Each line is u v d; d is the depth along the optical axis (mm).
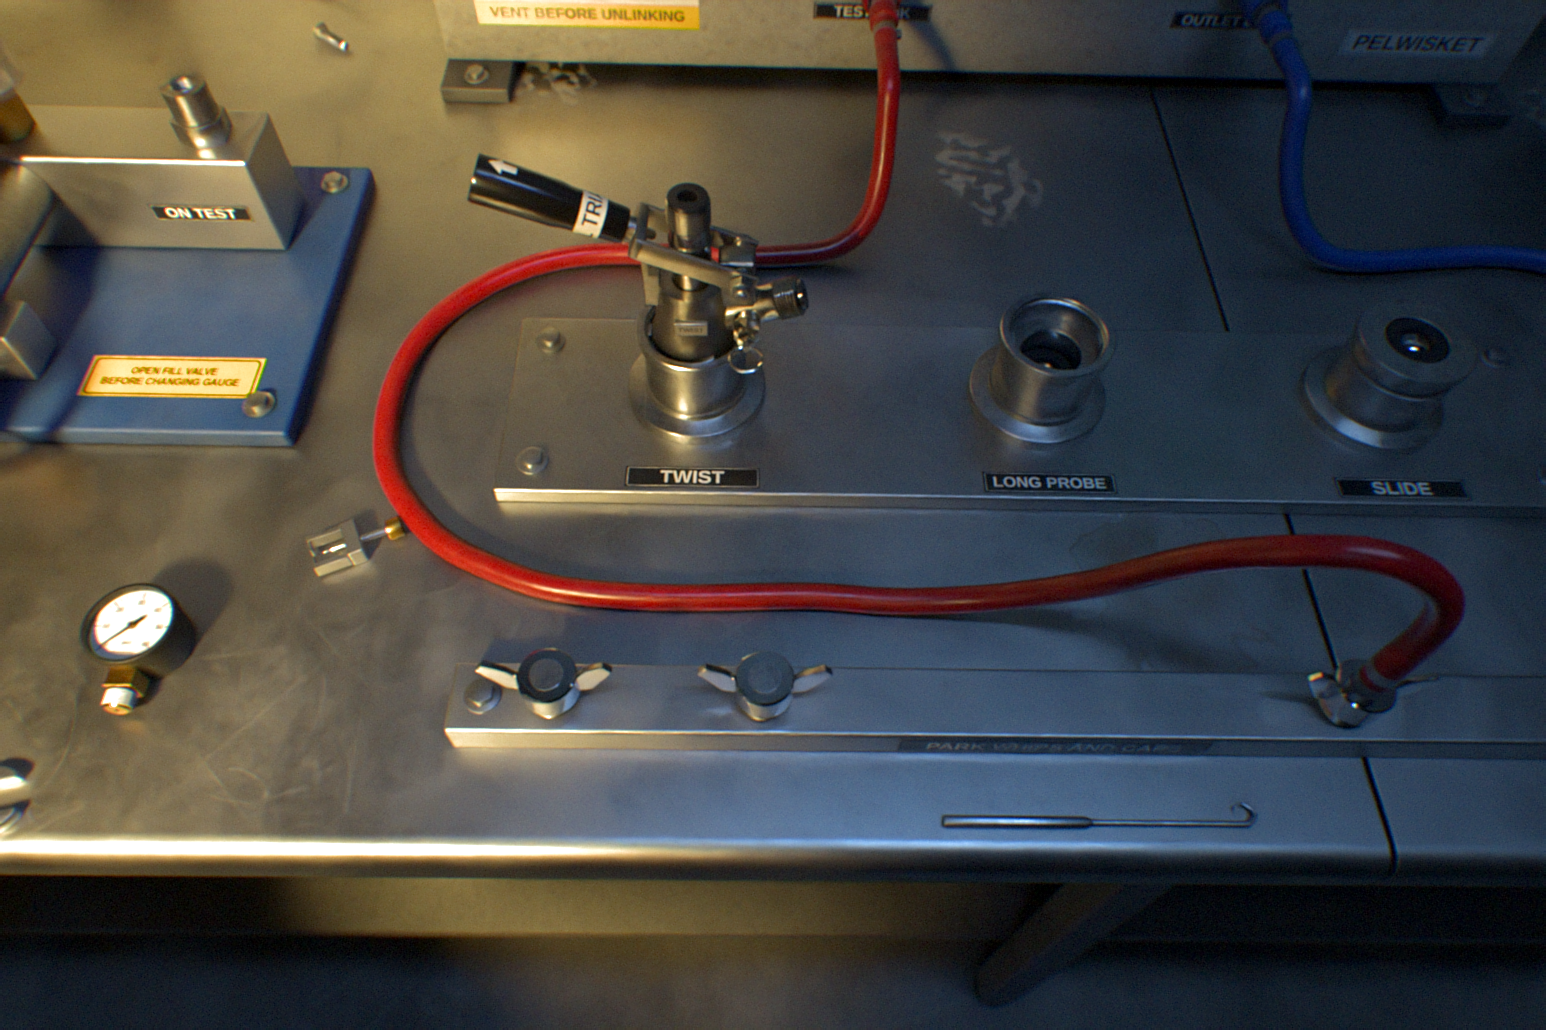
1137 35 778
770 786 507
